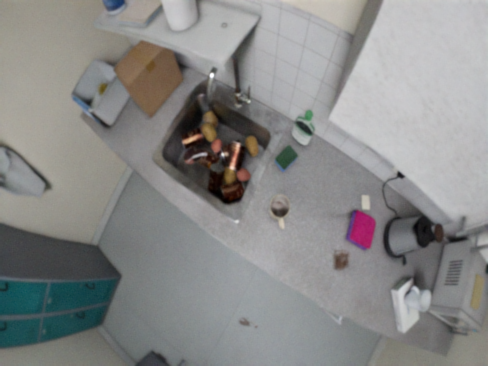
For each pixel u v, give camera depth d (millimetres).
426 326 645
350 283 766
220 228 854
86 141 1226
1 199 549
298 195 883
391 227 780
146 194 1846
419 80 194
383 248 797
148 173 930
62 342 847
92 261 1388
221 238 842
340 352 1384
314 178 902
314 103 808
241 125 1080
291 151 906
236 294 1589
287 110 957
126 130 1005
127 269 1645
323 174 906
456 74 139
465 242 575
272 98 950
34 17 431
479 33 76
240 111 1003
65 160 1078
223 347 1455
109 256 1676
